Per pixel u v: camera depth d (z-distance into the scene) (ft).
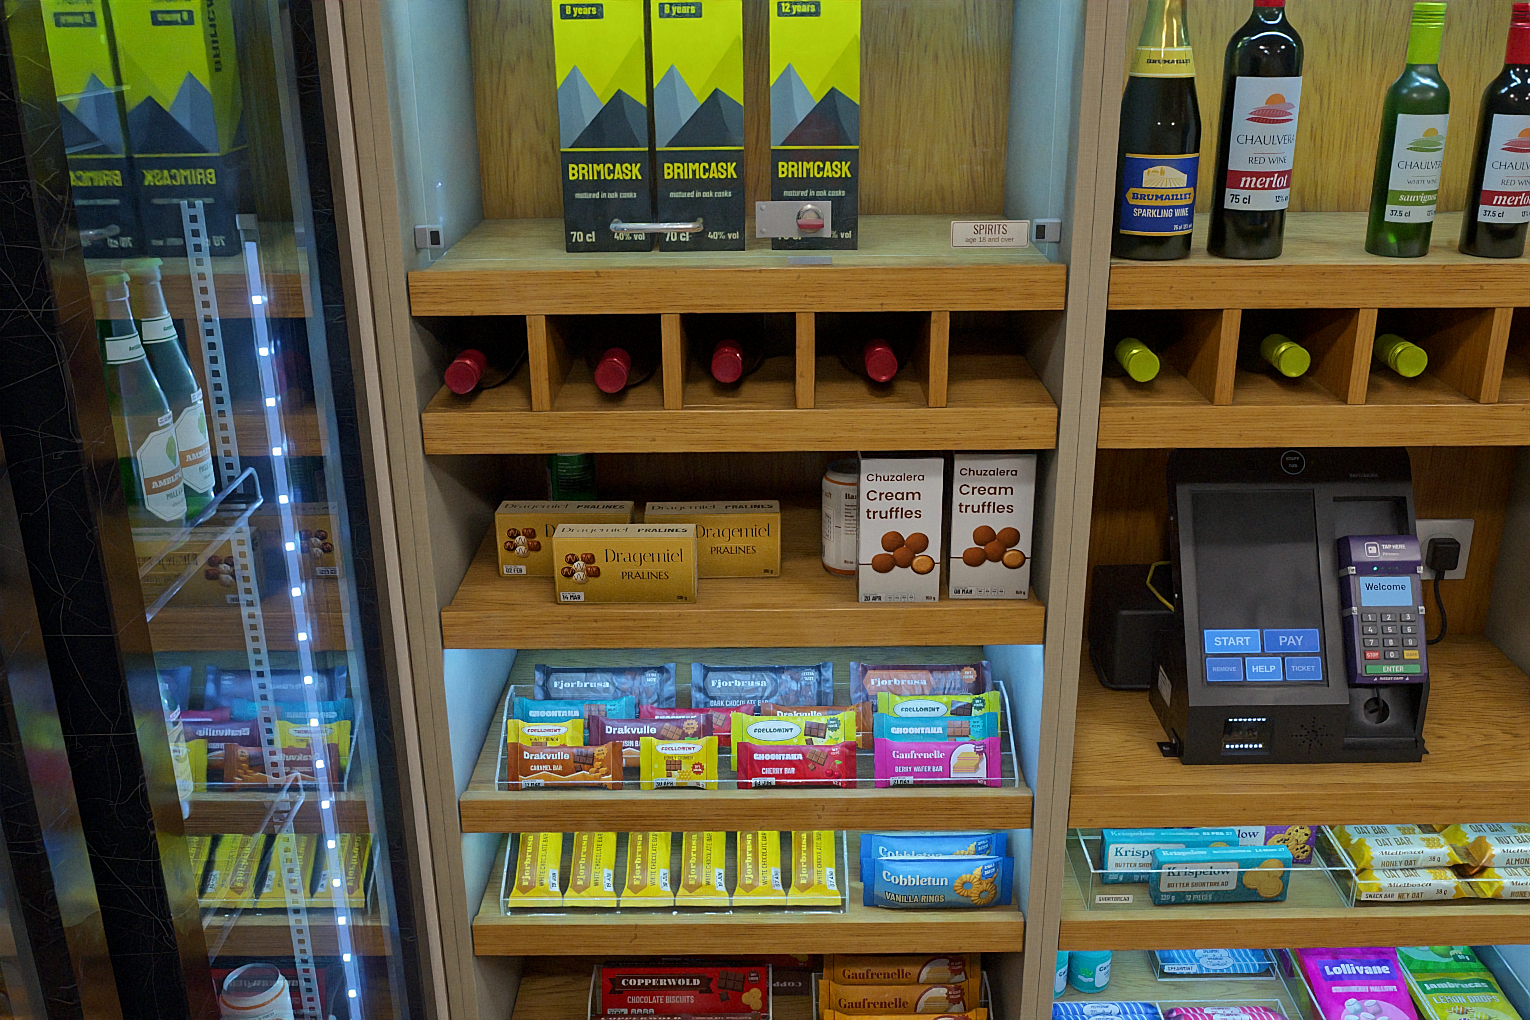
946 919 5.272
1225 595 5.245
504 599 5.016
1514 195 4.597
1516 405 4.561
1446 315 4.784
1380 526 5.379
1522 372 4.923
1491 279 4.418
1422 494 6.040
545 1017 6.056
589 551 4.895
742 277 4.421
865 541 4.848
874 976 5.884
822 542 5.178
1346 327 4.564
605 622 4.835
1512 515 6.013
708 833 5.519
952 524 4.884
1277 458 5.328
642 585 4.936
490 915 5.323
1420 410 4.568
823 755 5.160
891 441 4.608
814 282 4.427
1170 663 5.406
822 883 5.383
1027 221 4.488
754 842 5.491
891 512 4.812
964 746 5.160
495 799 5.083
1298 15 5.364
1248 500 5.309
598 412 4.576
